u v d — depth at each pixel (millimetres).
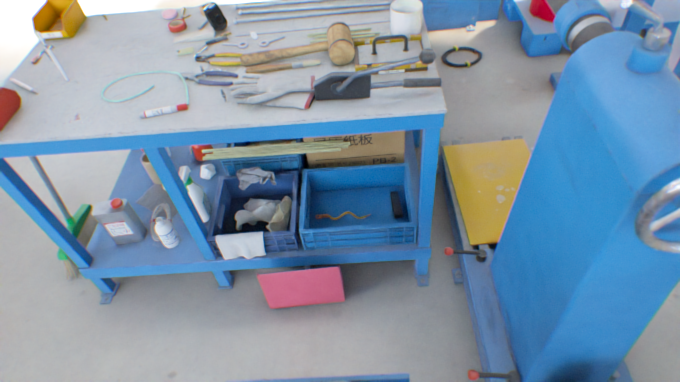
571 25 1035
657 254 866
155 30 1537
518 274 1308
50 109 1275
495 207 1798
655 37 792
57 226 1502
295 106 1186
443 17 2863
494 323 1458
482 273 1582
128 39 1509
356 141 1740
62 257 1777
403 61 1091
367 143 1749
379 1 1551
